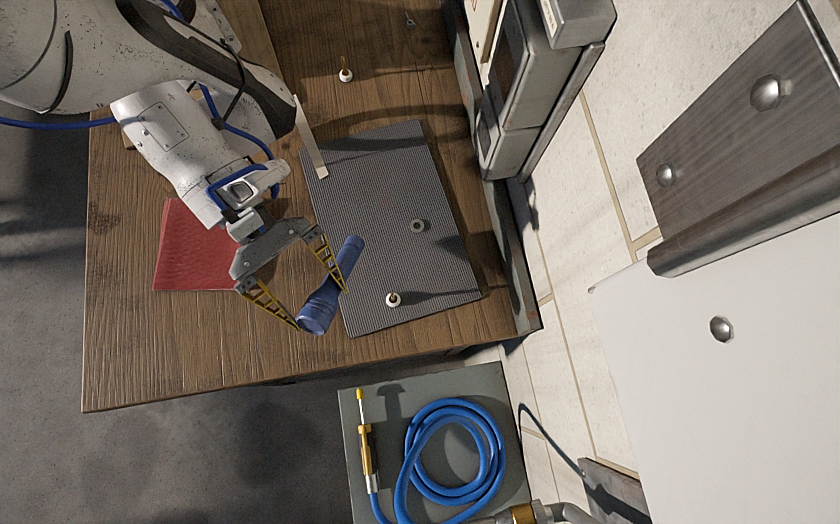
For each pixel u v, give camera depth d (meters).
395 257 0.702
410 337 0.672
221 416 1.458
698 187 0.084
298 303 0.682
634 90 0.321
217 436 1.440
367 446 0.824
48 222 1.629
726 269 0.080
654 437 0.114
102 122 0.508
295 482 1.408
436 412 0.877
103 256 0.696
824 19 0.184
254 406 1.469
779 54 0.063
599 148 0.384
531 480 0.834
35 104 0.354
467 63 0.729
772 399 0.074
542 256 0.572
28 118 1.746
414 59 0.813
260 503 1.389
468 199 0.738
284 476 1.412
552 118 0.443
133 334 0.664
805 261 0.064
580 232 0.449
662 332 0.103
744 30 0.223
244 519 1.376
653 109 0.303
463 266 0.701
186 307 0.677
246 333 0.668
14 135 1.724
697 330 0.090
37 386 1.470
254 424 1.453
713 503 0.094
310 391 1.486
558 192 0.487
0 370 1.481
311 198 0.727
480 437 0.826
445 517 0.837
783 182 0.061
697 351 0.091
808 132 0.061
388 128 0.767
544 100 0.419
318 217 0.718
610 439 0.459
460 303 0.684
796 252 0.065
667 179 0.090
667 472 0.110
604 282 0.128
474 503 0.845
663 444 0.110
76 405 1.456
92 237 0.704
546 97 0.415
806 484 0.070
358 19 0.835
